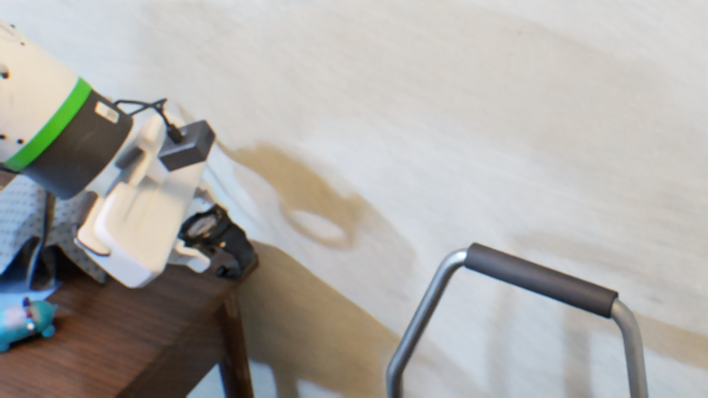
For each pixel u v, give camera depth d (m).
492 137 1.028
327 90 1.084
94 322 1.134
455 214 1.103
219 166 1.215
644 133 0.953
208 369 1.248
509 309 1.145
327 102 1.093
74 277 1.187
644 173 0.977
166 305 1.159
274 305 1.311
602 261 1.055
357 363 1.305
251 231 1.253
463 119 1.031
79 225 0.982
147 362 1.095
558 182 1.024
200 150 1.026
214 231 1.086
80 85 1.013
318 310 1.281
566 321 1.120
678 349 1.075
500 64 0.978
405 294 1.202
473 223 1.099
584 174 1.006
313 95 1.096
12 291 1.165
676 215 0.987
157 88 1.187
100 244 0.988
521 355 1.176
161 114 1.014
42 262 1.200
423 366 1.256
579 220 1.039
